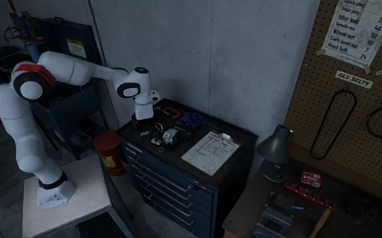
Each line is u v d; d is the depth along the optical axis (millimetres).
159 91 1616
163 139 1260
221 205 1265
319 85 922
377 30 670
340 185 1183
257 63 1070
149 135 1277
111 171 2164
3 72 2014
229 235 1095
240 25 981
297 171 1236
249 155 1354
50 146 2447
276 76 1063
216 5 971
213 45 1130
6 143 2430
